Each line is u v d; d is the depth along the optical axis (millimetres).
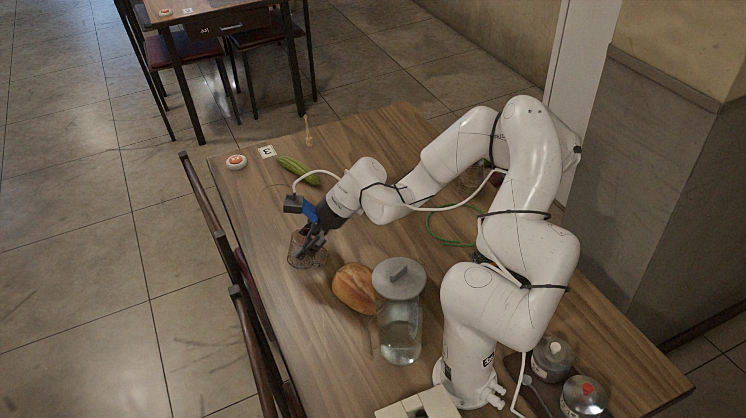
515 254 807
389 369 1068
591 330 1113
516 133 841
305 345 1118
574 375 1034
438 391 930
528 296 788
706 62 1033
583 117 2046
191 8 2522
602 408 926
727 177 1231
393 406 914
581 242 1564
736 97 1036
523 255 799
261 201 1467
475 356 900
